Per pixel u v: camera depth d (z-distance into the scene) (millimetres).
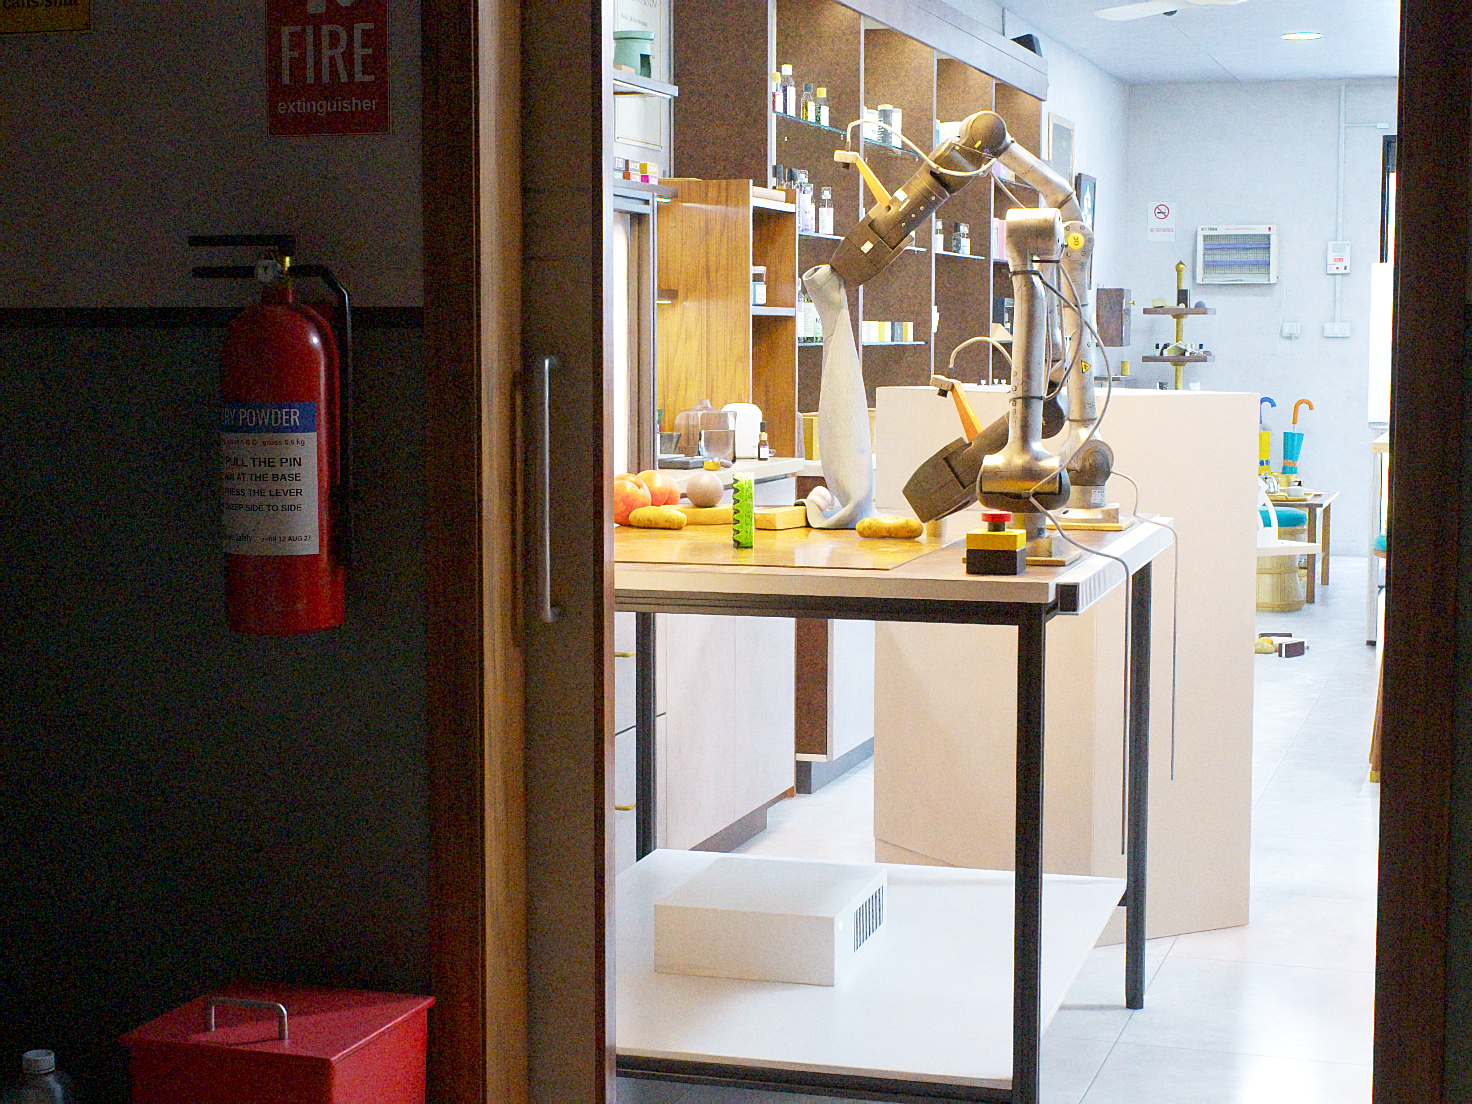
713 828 5238
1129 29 10772
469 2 2709
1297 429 13086
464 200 2731
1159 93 13166
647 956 3757
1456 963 2464
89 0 2865
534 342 2880
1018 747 3092
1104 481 3883
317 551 2702
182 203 2853
